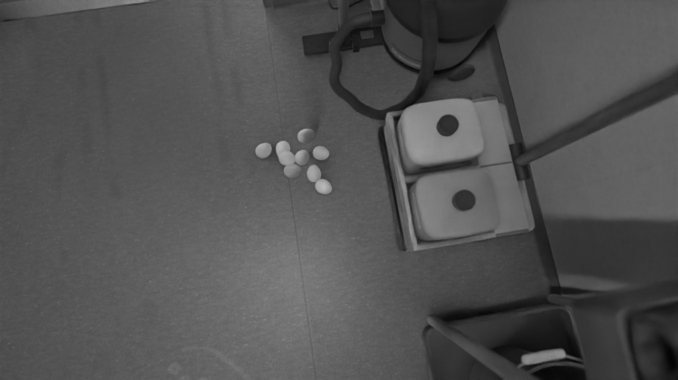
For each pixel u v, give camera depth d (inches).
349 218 44.33
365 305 42.62
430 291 42.98
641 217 28.53
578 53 32.52
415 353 41.79
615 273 32.22
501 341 37.94
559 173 37.89
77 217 43.92
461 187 33.04
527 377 17.63
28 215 43.89
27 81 46.78
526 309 37.96
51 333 41.65
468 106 34.81
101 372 41.02
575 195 35.92
